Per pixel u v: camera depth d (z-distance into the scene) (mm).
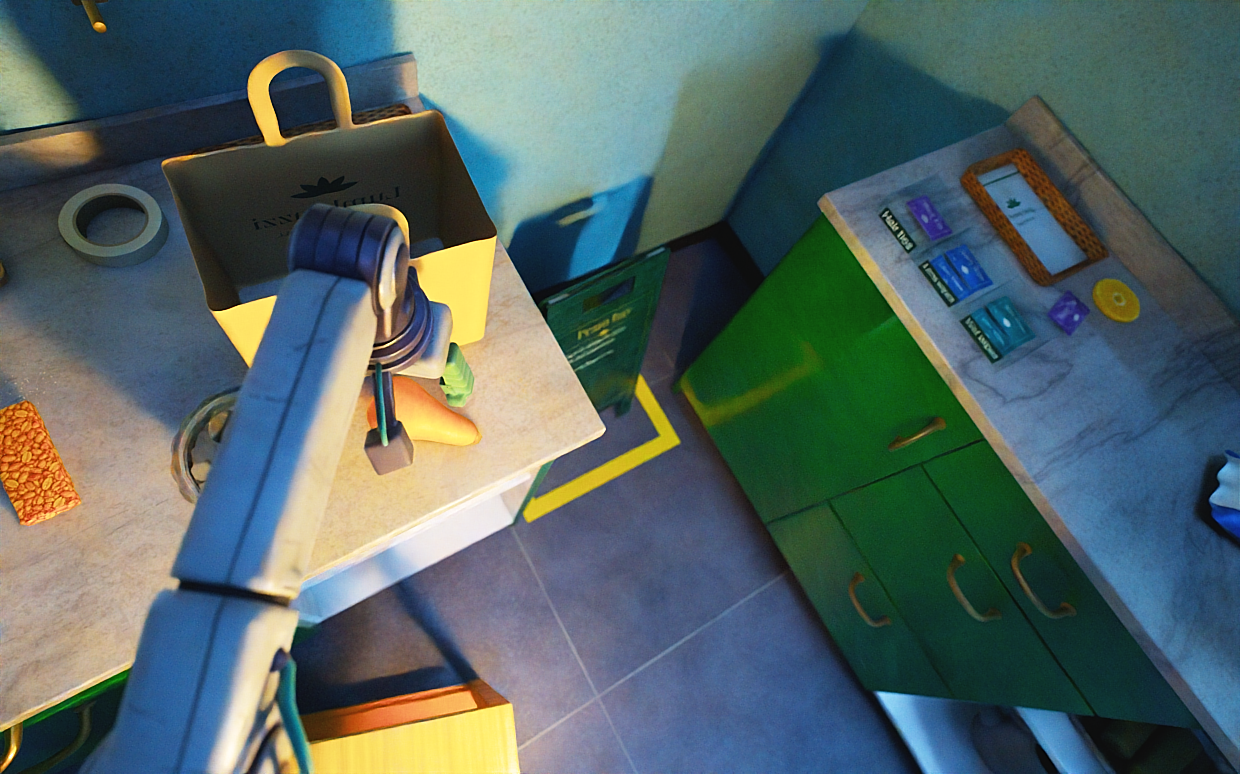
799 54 1337
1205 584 873
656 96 1213
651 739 1449
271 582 249
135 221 744
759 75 1330
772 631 1597
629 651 1508
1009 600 1024
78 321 690
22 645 579
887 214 972
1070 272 1032
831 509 1332
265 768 250
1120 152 1037
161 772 228
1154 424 961
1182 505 915
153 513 638
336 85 554
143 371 685
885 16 1275
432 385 747
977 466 974
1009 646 1062
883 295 972
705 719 1489
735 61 1243
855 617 1411
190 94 749
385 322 363
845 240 993
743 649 1566
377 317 360
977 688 1168
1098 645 921
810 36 1298
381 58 835
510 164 1172
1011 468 899
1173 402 985
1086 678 961
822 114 1494
